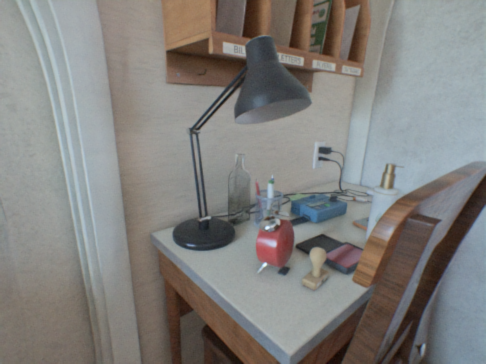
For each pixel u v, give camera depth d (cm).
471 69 97.3
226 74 77.9
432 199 34.2
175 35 60.8
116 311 72.8
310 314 46.8
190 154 77.6
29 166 61.5
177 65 68.1
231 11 62.9
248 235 74.5
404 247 33.6
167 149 72.7
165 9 62.1
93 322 76.1
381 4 112.0
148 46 63.5
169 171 74.6
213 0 50.0
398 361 72.0
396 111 114.5
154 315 83.1
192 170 79.3
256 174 97.0
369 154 126.3
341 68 79.9
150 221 74.6
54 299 71.6
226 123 83.1
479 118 97.3
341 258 61.6
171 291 77.8
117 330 74.4
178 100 71.4
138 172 69.2
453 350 117.5
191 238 68.1
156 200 74.2
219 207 89.5
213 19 50.9
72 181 64.3
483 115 96.7
